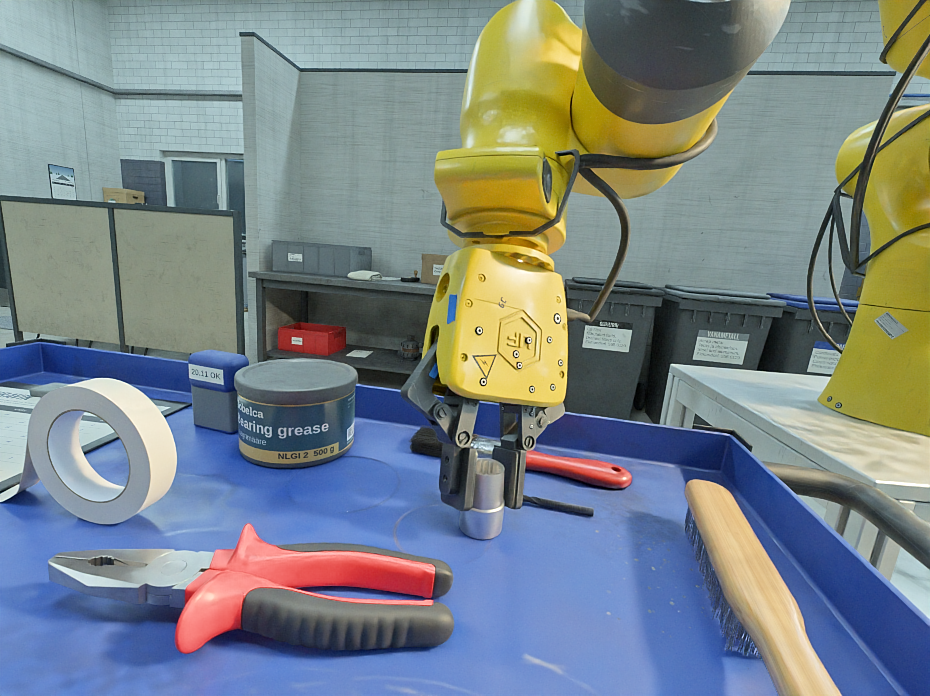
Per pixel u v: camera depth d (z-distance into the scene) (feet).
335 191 11.395
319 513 1.003
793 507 0.988
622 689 0.642
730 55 0.700
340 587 0.792
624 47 0.728
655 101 0.774
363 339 12.050
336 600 0.670
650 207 10.085
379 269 11.579
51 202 10.804
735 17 0.670
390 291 9.259
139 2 20.119
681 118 0.820
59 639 0.652
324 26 18.809
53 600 0.718
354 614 0.651
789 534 0.992
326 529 0.949
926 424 1.648
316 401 1.172
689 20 0.673
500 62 0.993
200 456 1.218
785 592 0.700
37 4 17.760
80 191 20.176
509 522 1.025
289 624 0.642
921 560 0.953
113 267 10.832
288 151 10.859
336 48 18.891
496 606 0.776
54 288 11.336
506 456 1.015
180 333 10.885
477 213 0.950
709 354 8.326
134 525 0.914
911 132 1.678
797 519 0.970
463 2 17.634
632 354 8.596
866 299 1.828
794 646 0.594
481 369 0.898
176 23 19.987
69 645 0.644
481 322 0.910
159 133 21.183
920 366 1.663
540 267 1.011
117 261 10.805
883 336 1.747
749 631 0.654
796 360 8.094
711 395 2.103
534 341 0.980
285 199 10.958
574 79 1.047
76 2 19.145
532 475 1.256
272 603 0.652
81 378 1.757
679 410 2.487
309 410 1.166
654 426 1.376
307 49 19.126
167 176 21.866
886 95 8.883
